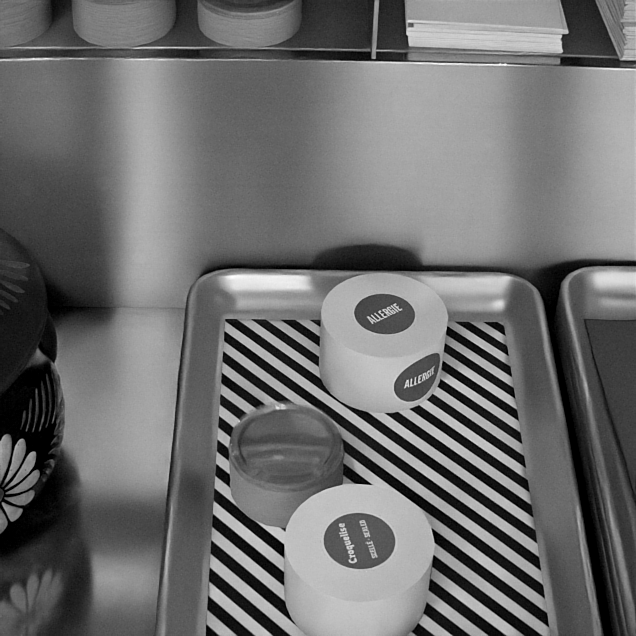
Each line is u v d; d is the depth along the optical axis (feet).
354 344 2.682
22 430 2.446
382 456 2.680
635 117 2.747
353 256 3.009
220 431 2.719
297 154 2.813
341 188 2.876
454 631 2.368
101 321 3.074
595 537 2.541
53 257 3.006
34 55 2.649
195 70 2.666
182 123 2.756
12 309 2.393
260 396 2.796
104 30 2.648
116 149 2.800
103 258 3.009
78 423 2.835
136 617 2.469
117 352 2.999
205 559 2.485
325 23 2.757
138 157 2.815
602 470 2.537
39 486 2.533
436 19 2.648
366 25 2.754
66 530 2.618
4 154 2.805
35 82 2.681
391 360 2.661
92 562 2.561
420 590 2.291
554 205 2.909
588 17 2.809
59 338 3.029
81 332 3.045
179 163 2.827
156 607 2.487
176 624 2.324
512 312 2.988
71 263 3.019
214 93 2.705
